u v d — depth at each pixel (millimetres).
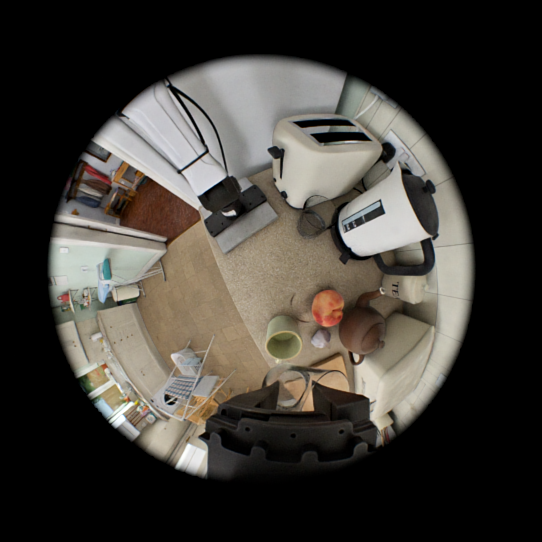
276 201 306
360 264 279
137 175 1244
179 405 1113
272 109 125
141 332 1408
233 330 1300
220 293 1304
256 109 120
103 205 1106
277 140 140
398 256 241
